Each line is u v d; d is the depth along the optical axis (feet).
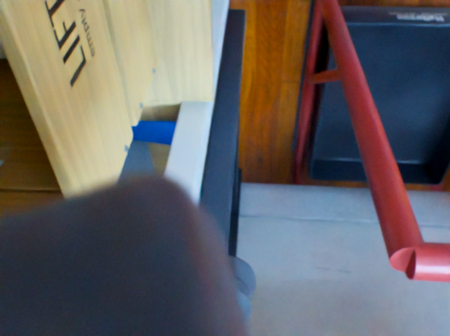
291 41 2.970
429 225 3.529
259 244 3.468
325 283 3.205
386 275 3.242
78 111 0.818
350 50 1.884
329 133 3.357
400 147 3.388
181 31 1.361
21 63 0.636
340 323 2.982
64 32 0.754
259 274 3.271
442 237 3.479
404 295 3.122
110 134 0.994
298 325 2.978
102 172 0.948
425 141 3.330
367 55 2.902
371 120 1.463
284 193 3.793
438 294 3.122
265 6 2.825
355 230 3.547
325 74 2.276
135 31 1.175
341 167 3.457
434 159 3.402
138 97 1.215
